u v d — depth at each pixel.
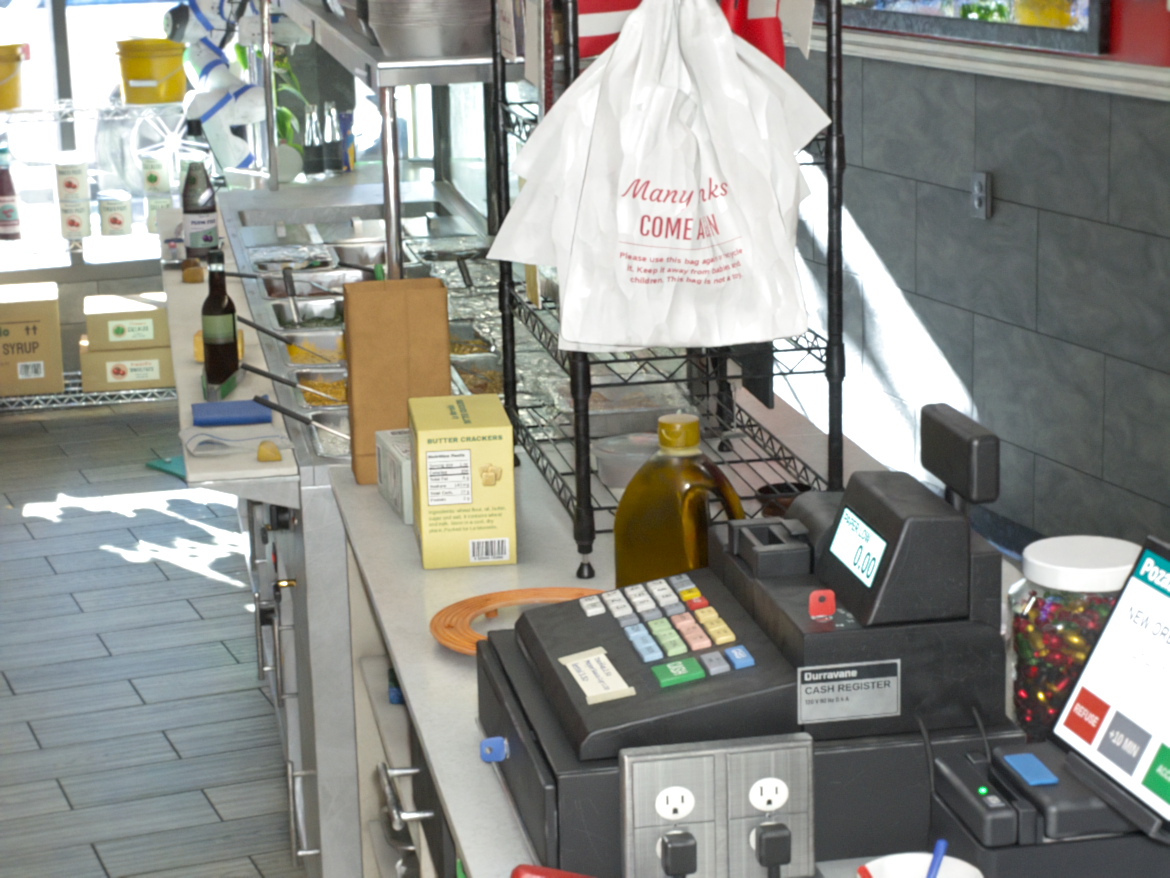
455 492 3.043
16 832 4.704
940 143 6.464
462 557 3.063
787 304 2.891
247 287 5.094
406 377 3.459
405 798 3.084
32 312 7.734
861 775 2.121
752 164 2.844
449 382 3.472
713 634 2.253
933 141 6.497
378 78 3.497
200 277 5.154
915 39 6.502
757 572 2.280
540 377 4.124
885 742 2.128
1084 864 1.943
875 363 6.938
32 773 5.006
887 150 6.737
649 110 2.801
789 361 7.456
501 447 3.038
